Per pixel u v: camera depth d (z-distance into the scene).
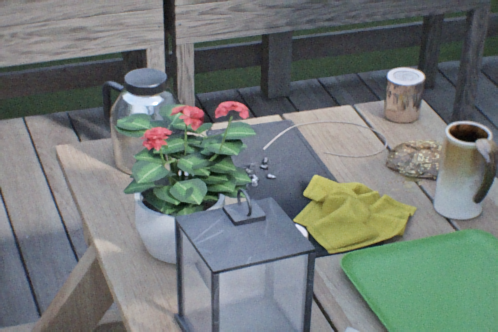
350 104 3.745
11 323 2.848
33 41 3.027
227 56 3.704
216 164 1.860
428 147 2.177
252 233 1.620
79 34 3.053
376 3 3.252
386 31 3.814
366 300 1.838
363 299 1.871
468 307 1.848
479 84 3.866
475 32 3.414
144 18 3.077
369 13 3.267
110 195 2.105
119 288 1.888
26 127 3.634
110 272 1.922
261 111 3.703
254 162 2.195
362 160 2.209
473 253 1.965
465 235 1.995
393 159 2.181
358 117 2.340
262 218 1.627
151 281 1.904
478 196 1.996
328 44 3.783
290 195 2.107
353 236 1.977
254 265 1.608
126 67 3.461
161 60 3.175
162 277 1.912
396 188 2.132
